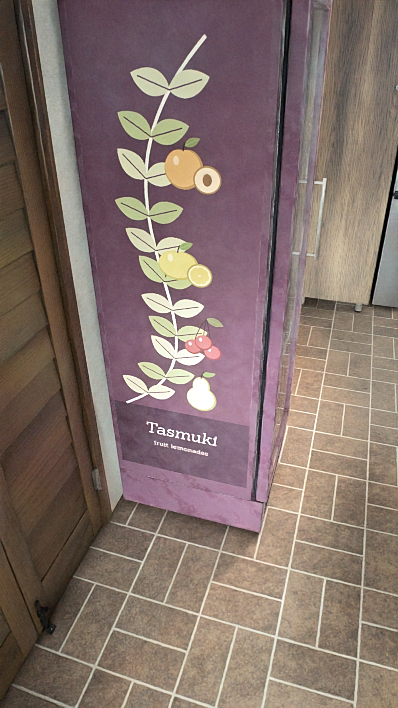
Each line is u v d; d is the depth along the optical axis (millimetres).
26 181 1184
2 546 1329
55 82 1218
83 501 1786
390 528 1944
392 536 1912
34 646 1570
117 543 1908
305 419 2519
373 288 3600
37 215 1249
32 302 1309
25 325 1289
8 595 1381
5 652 1406
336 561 1825
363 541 1896
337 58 2654
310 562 1824
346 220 3108
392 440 2375
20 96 1109
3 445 1270
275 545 1891
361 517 1994
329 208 3102
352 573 1781
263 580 1766
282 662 1521
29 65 1098
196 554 1863
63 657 1540
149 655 1546
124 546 1896
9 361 1255
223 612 1666
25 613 1486
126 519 2005
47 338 1404
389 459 2268
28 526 1446
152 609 1678
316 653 1542
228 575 1786
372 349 3073
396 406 2595
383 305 3474
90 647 1568
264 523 1979
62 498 1632
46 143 1208
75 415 1614
